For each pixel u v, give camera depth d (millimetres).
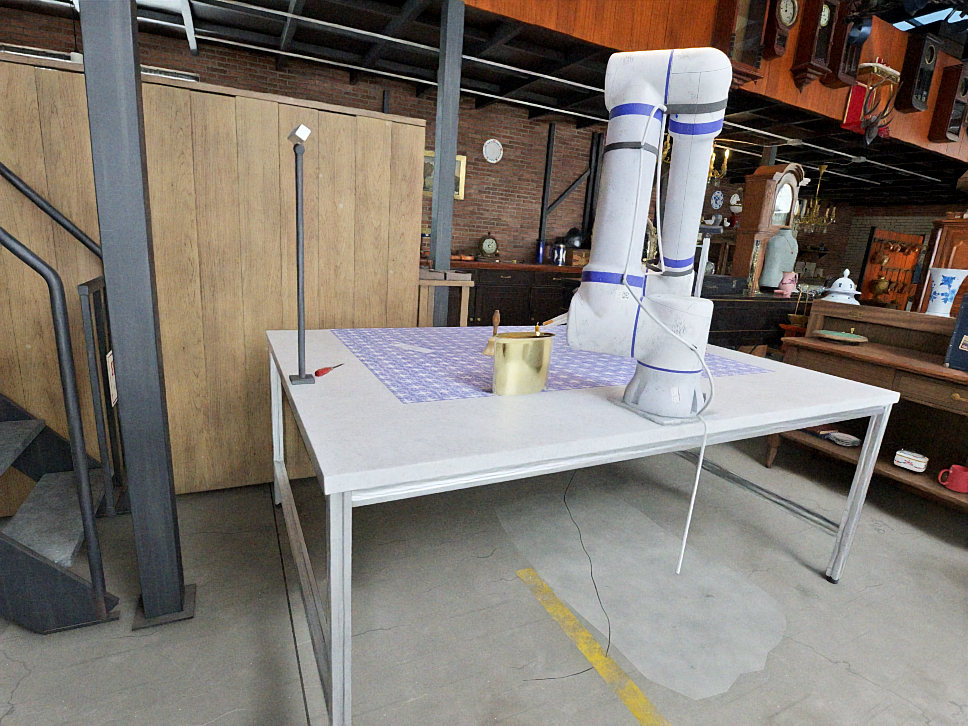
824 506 2441
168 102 1756
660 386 1220
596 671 1393
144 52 3717
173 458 2062
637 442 1135
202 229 1902
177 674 1284
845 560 1825
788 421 1411
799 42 3797
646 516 2241
